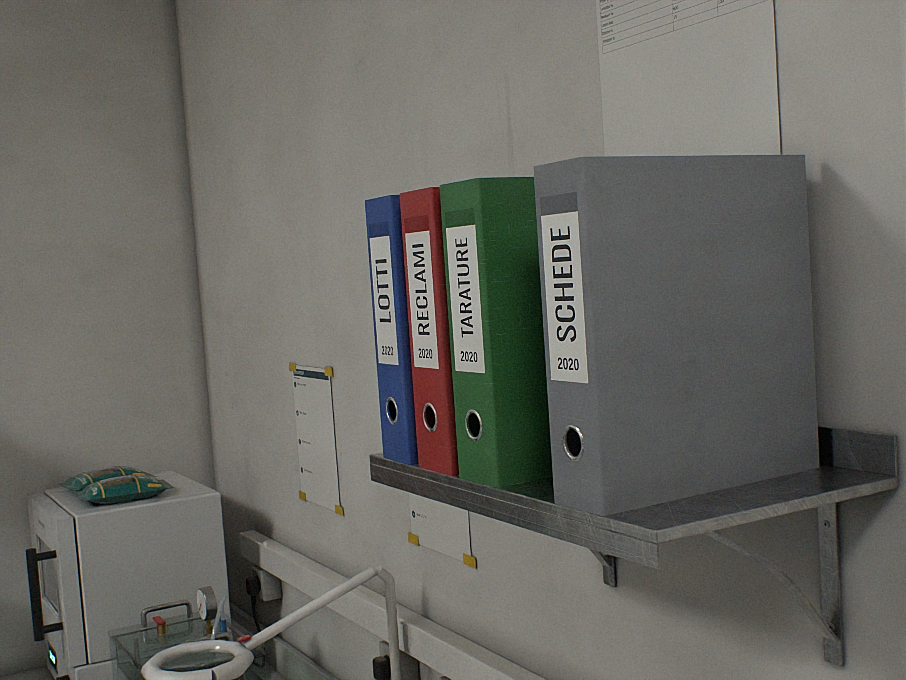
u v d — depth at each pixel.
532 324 1.171
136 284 2.925
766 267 1.095
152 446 2.956
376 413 2.099
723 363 1.067
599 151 1.436
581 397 1.006
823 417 1.153
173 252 2.971
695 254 1.045
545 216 1.028
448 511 1.882
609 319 0.992
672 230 1.029
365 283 2.088
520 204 1.160
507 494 1.132
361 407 2.156
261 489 2.714
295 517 2.528
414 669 2.032
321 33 2.157
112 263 2.894
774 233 1.100
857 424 1.115
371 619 2.105
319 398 2.333
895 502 1.084
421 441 1.288
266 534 2.713
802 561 1.197
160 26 2.938
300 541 2.514
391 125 1.937
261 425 2.671
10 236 2.771
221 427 2.948
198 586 2.545
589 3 1.426
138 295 2.928
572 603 1.587
